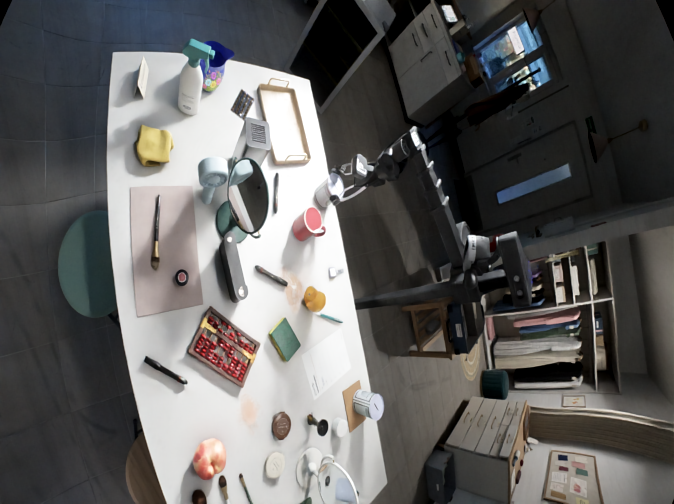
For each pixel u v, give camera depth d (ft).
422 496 7.525
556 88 8.611
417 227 9.370
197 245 2.181
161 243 1.969
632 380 7.095
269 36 6.093
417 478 7.455
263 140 2.114
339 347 3.069
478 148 12.740
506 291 11.446
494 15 9.975
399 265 8.237
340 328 3.115
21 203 2.443
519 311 10.736
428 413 8.259
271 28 6.175
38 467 2.221
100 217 2.306
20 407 2.201
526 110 10.142
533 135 10.130
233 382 2.216
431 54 8.315
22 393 2.232
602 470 5.103
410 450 7.384
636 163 5.462
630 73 4.772
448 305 6.603
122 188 1.794
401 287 8.141
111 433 2.972
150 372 1.782
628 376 7.342
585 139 8.020
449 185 12.206
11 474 2.075
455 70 7.719
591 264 7.784
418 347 7.629
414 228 9.212
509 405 8.286
